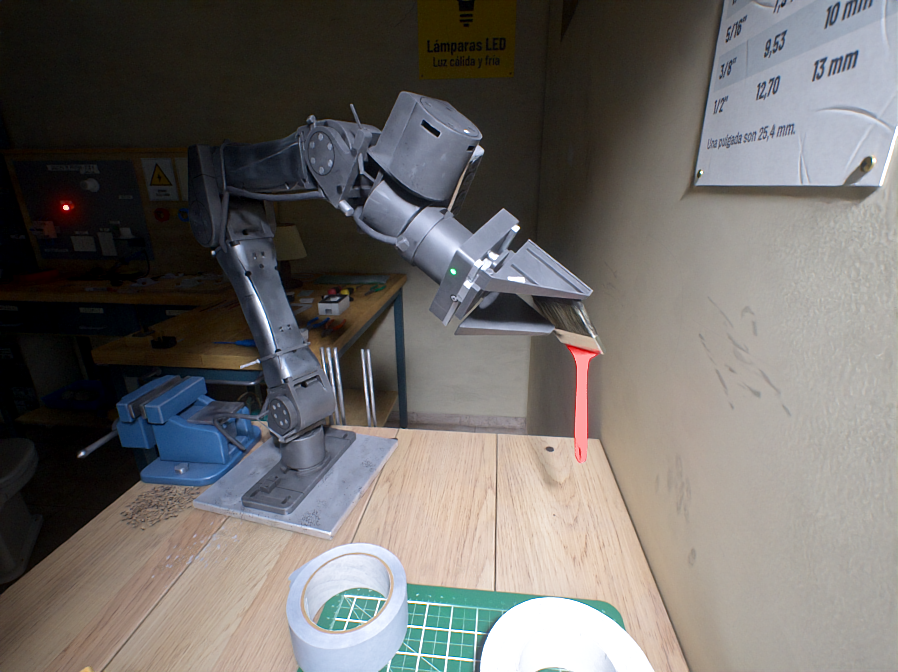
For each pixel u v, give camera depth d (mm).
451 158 339
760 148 301
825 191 242
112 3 1938
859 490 214
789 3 275
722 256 351
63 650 398
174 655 393
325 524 529
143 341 1199
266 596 450
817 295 246
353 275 2156
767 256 292
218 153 497
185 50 1970
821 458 239
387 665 382
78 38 2000
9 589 458
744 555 308
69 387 2333
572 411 996
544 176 1796
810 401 249
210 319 1451
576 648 366
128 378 1237
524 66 1854
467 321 407
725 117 350
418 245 371
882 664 198
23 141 2183
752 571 298
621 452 609
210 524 545
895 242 198
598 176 805
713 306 363
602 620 371
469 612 430
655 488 479
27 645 402
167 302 1779
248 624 421
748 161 316
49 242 2174
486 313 417
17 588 459
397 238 380
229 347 1199
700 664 367
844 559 221
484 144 1969
